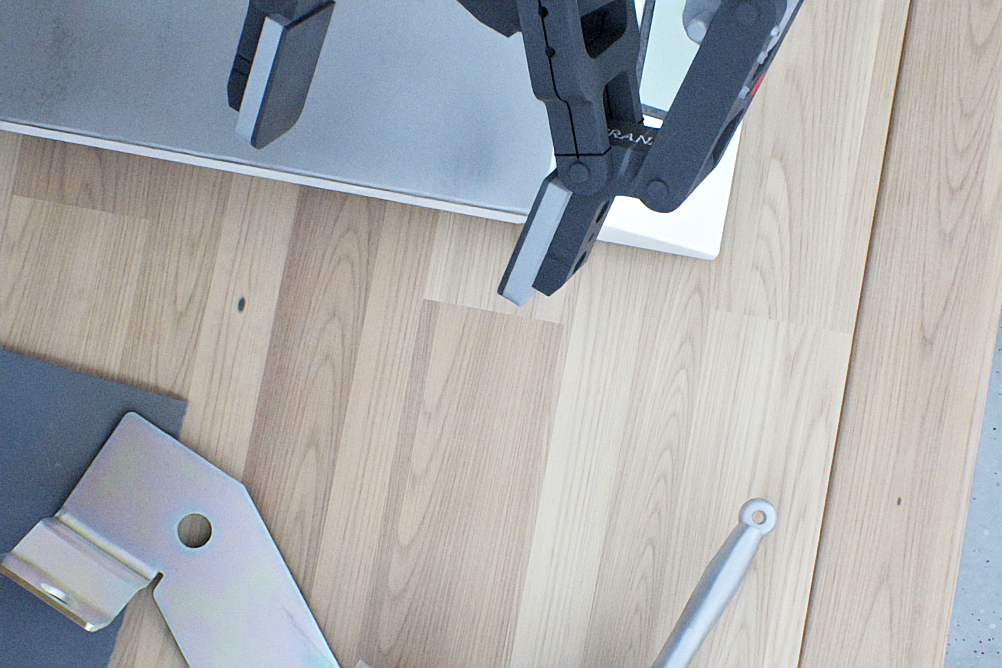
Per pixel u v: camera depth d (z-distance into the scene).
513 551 0.573
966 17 0.588
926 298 0.580
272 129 0.449
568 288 0.581
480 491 0.575
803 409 0.576
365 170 0.529
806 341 0.578
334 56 0.532
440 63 0.532
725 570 0.543
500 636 0.570
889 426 0.576
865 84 0.586
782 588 0.571
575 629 0.570
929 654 0.569
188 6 0.534
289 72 0.439
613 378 0.578
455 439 0.576
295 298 0.581
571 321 0.580
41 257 0.582
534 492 0.574
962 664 1.298
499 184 0.528
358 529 0.574
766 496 0.574
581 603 0.571
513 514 0.574
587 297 0.580
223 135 0.530
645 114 0.548
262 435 0.577
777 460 0.575
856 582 0.571
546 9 0.388
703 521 0.573
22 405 0.574
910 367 0.578
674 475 0.575
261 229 0.583
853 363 0.578
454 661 0.570
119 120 0.531
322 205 0.583
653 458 0.575
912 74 0.586
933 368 0.577
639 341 0.579
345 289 0.581
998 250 0.581
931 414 0.576
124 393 0.575
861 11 0.588
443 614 0.571
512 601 0.571
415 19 0.533
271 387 0.578
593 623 0.571
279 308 0.580
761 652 0.569
